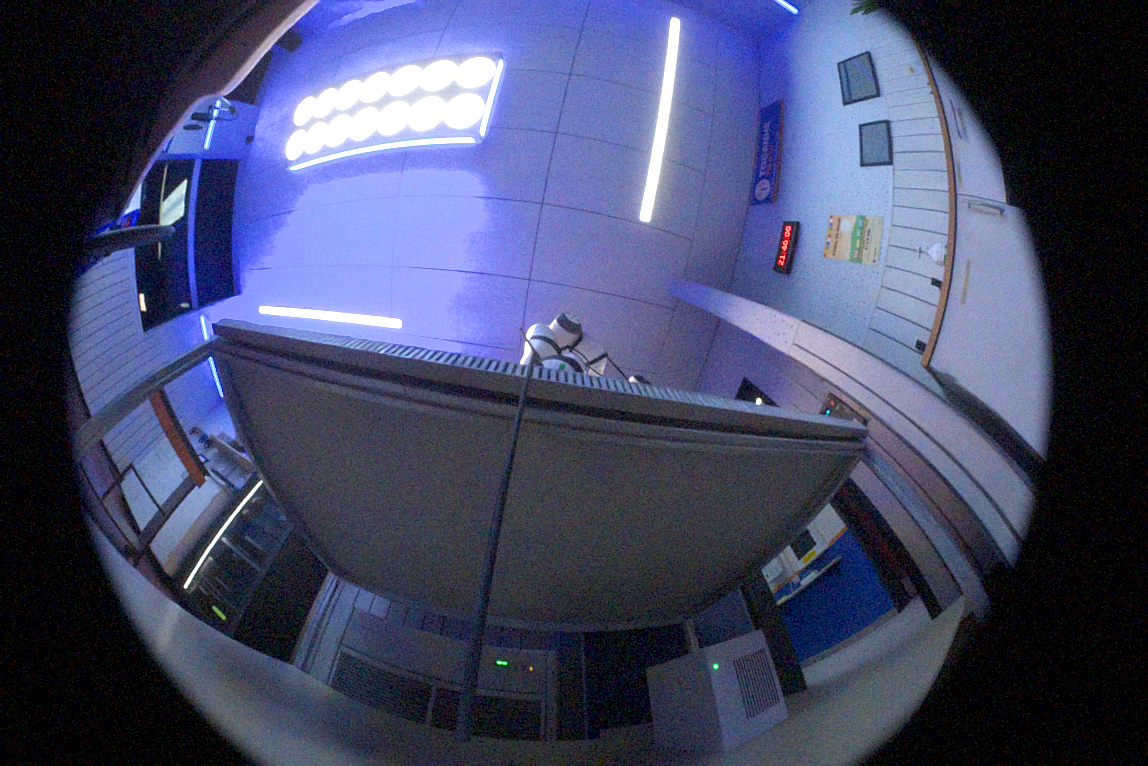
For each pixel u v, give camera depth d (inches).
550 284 83.80
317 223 69.10
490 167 66.90
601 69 50.19
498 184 69.55
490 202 72.03
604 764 7.47
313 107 38.18
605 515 21.62
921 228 13.91
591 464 18.86
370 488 21.05
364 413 17.19
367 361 14.18
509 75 51.34
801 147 39.46
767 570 83.62
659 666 19.34
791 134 41.21
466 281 82.96
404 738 7.88
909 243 17.77
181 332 41.47
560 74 51.60
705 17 30.54
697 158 63.50
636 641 38.95
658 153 62.83
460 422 17.32
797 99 32.32
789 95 34.43
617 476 19.44
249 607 15.08
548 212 73.84
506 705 24.88
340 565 33.16
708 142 60.28
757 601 42.84
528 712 25.46
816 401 43.90
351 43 30.98
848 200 30.43
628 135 61.79
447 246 77.68
